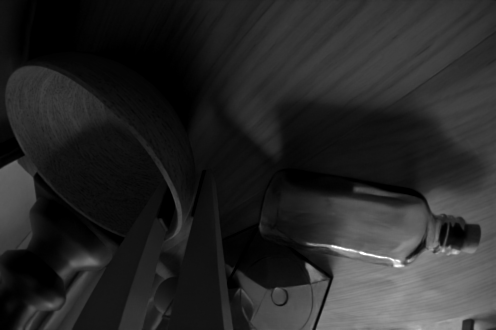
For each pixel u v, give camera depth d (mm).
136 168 188
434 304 203
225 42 124
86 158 186
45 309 197
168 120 118
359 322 267
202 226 120
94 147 186
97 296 97
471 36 83
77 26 144
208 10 116
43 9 117
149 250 119
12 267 182
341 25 102
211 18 118
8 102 128
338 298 244
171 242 284
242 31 118
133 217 181
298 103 133
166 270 350
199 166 188
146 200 183
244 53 125
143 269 111
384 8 91
